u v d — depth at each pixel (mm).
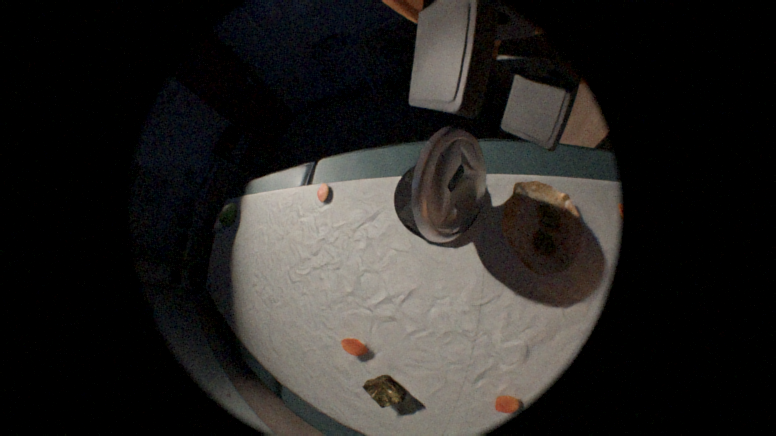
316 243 277
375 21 914
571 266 108
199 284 611
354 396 150
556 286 111
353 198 279
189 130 876
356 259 237
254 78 1447
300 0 631
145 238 532
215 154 1226
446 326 157
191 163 974
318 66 1458
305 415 148
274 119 1988
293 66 1419
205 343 244
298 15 789
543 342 92
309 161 1575
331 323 213
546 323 101
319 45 1179
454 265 182
